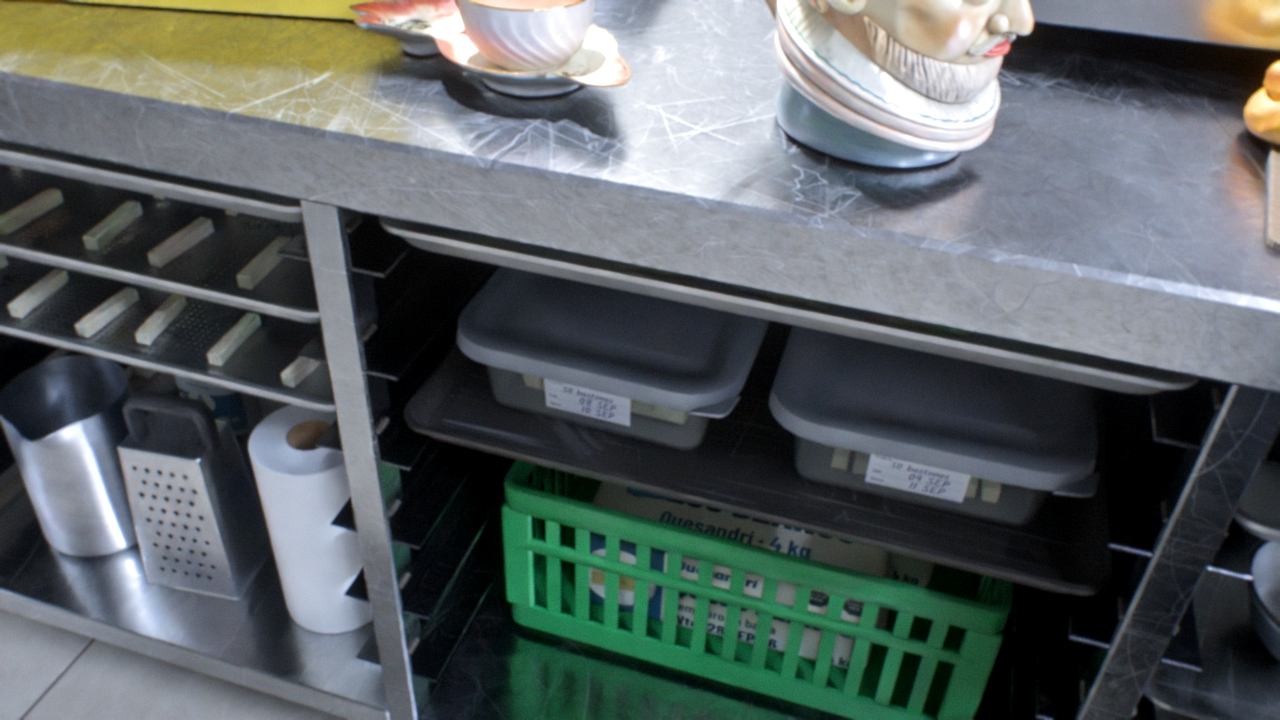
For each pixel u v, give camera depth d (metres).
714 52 0.582
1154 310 0.415
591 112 0.515
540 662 1.083
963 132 0.460
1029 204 0.455
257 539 1.157
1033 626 0.940
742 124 0.510
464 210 0.489
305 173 0.505
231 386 0.874
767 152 0.486
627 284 0.695
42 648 1.282
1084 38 0.618
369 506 0.860
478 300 0.860
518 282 0.886
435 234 0.712
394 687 1.002
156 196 0.956
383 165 0.488
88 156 0.543
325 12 0.600
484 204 0.484
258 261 0.857
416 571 0.943
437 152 0.478
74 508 1.125
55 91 0.524
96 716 1.211
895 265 0.438
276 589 1.147
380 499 0.851
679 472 0.822
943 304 0.441
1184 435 0.610
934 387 0.790
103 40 0.567
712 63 0.569
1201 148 0.505
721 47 0.588
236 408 1.310
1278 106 0.491
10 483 1.501
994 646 0.917
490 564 1.092
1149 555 0.656
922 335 0.639
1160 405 0.632
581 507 0.979
